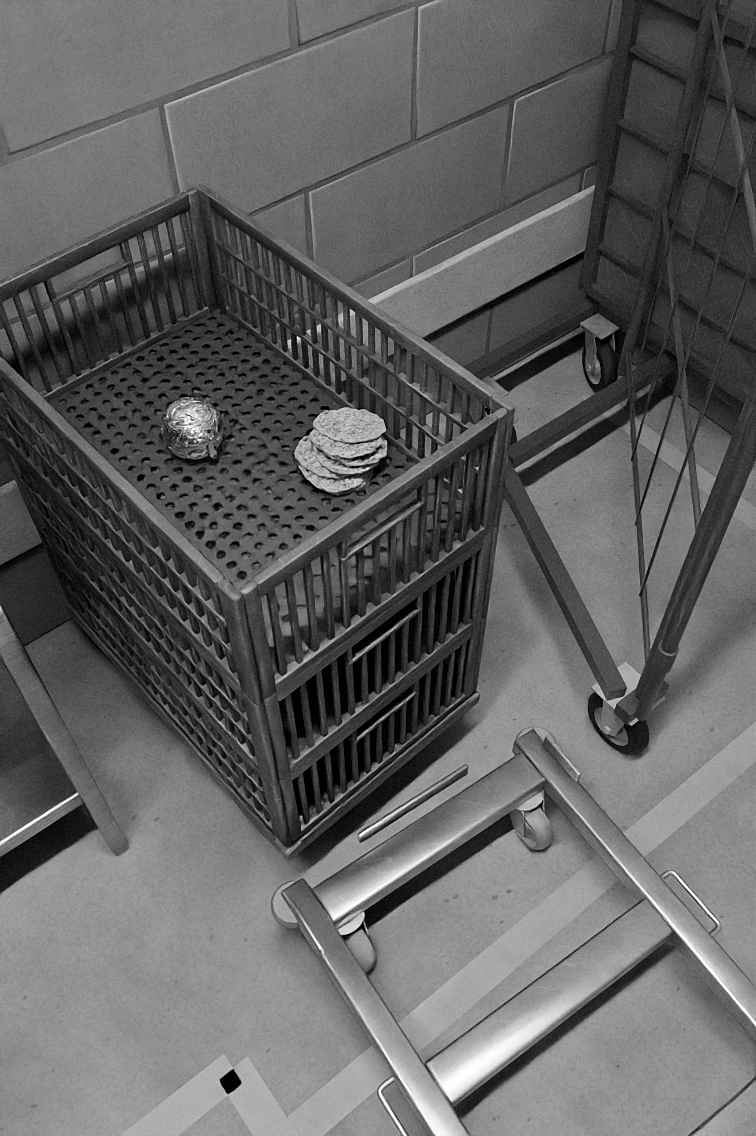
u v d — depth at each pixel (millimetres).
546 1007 1376
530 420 2263
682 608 1360
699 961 1413
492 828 1696
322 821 1520
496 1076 1472
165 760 1777
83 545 1400
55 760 1559
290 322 1428
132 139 1388
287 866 1661
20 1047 1502
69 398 1458
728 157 1721
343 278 1823
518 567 2020
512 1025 1363
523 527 1860
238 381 1476
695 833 1687
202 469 1380
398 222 1820
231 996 1542
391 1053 1344
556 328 2169
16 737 1583
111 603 1485
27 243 1389
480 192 1908
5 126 1268
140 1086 1469
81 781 1451
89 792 1484
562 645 1910
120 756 1783
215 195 1400
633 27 1720
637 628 1931
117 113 1351
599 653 1677
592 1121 1436
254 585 1004
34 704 1269
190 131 1436
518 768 1586
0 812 1509
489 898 1626
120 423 1427
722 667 1877
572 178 2057
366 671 1315
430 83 1658
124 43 1296
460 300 2050
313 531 1314
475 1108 1447
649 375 2074
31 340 1373
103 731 1812
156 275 1559
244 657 1079
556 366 2367
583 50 1835
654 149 1841
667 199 1742
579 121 1956
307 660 1177
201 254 1483
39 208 1367
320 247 1739
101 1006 1535
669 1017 1517
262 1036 1507
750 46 1560
